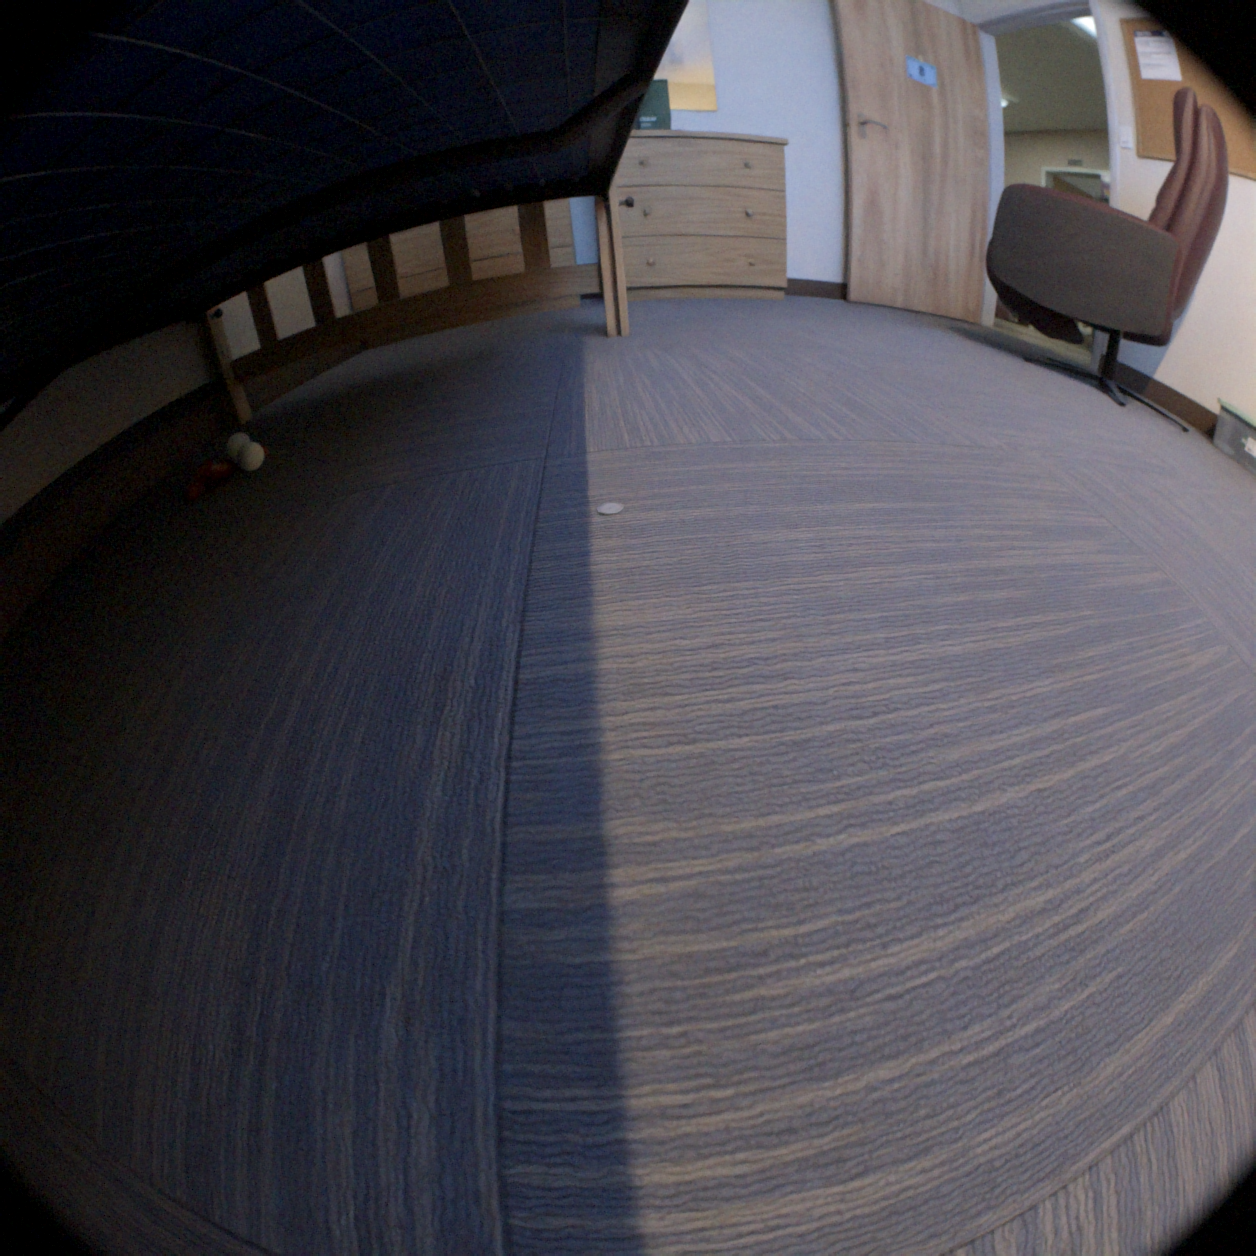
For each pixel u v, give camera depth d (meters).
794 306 1.512
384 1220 0.059
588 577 0.267
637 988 0.120
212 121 0.112
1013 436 0.445
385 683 0.219
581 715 0.198
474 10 0.104
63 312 0.234
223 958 0.118
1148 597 0.222
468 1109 0.092
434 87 0.197
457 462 0.420
